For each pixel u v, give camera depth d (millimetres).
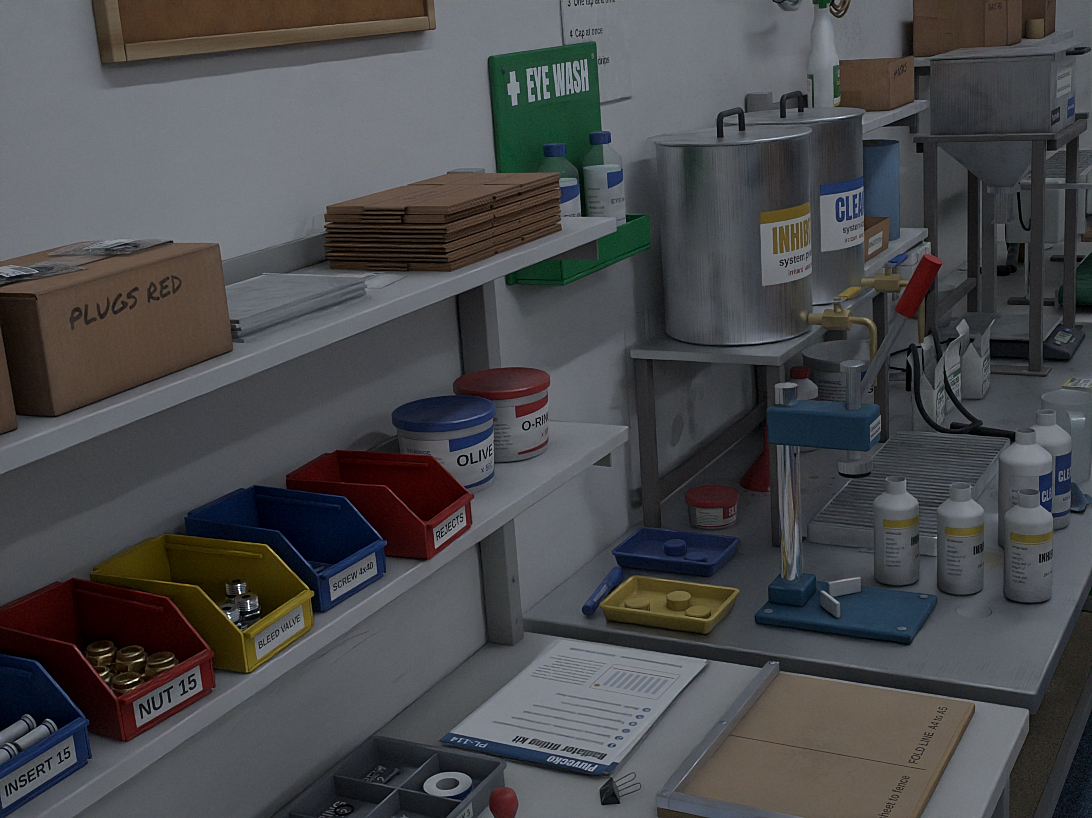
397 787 1594
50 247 1297
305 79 1593
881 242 2840
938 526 2039
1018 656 1850
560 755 1678
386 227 1515
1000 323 3311
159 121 1404
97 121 1336
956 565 2028
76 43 1308
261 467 1570
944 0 3502
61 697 1099
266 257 1533
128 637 1245
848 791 1551
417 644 1861
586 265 2016
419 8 1754
